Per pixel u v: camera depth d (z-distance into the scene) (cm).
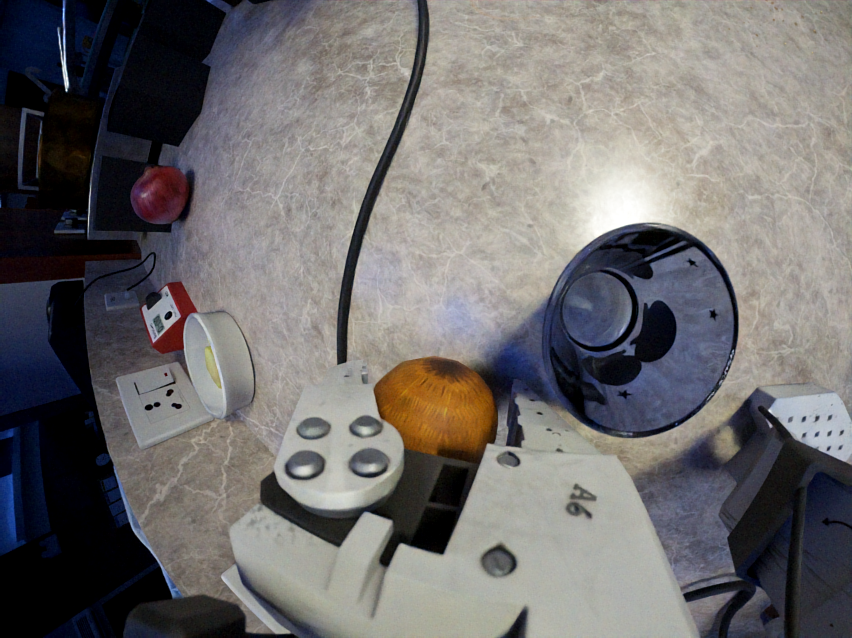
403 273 13.0
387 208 12.8
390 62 11.5
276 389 18.8
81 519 108.7
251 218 17.5
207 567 9.1
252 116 16.7
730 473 6.9
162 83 15.4
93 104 16.5
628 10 6.1
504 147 10.3
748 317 6.9
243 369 18.6
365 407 5.2
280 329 17.4
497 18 8.8
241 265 18.7
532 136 9.7
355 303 14.4
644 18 5.9
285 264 16.3
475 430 8.1
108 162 14.9
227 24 19.2
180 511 11.3
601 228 9.3
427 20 9.8
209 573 8.8
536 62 8.8
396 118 11.9
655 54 6.4
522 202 10.4
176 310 22.3
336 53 12.7
